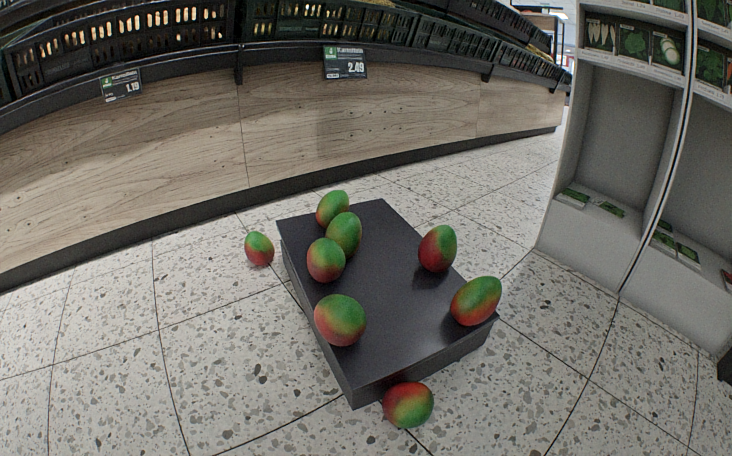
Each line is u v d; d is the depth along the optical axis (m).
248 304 0.567
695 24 0.187
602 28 0.413
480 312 0.370
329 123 0.954
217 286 0.610
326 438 0.329
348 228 0.490
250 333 0.499
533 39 1.965
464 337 0.394
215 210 0.890
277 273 0.659
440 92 1.204
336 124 0.971
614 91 0.565
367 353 0.373
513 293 0.578
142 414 0.313
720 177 0.329
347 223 0.492
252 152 0.837
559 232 0.648
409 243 0.582
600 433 0.256
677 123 0.323
